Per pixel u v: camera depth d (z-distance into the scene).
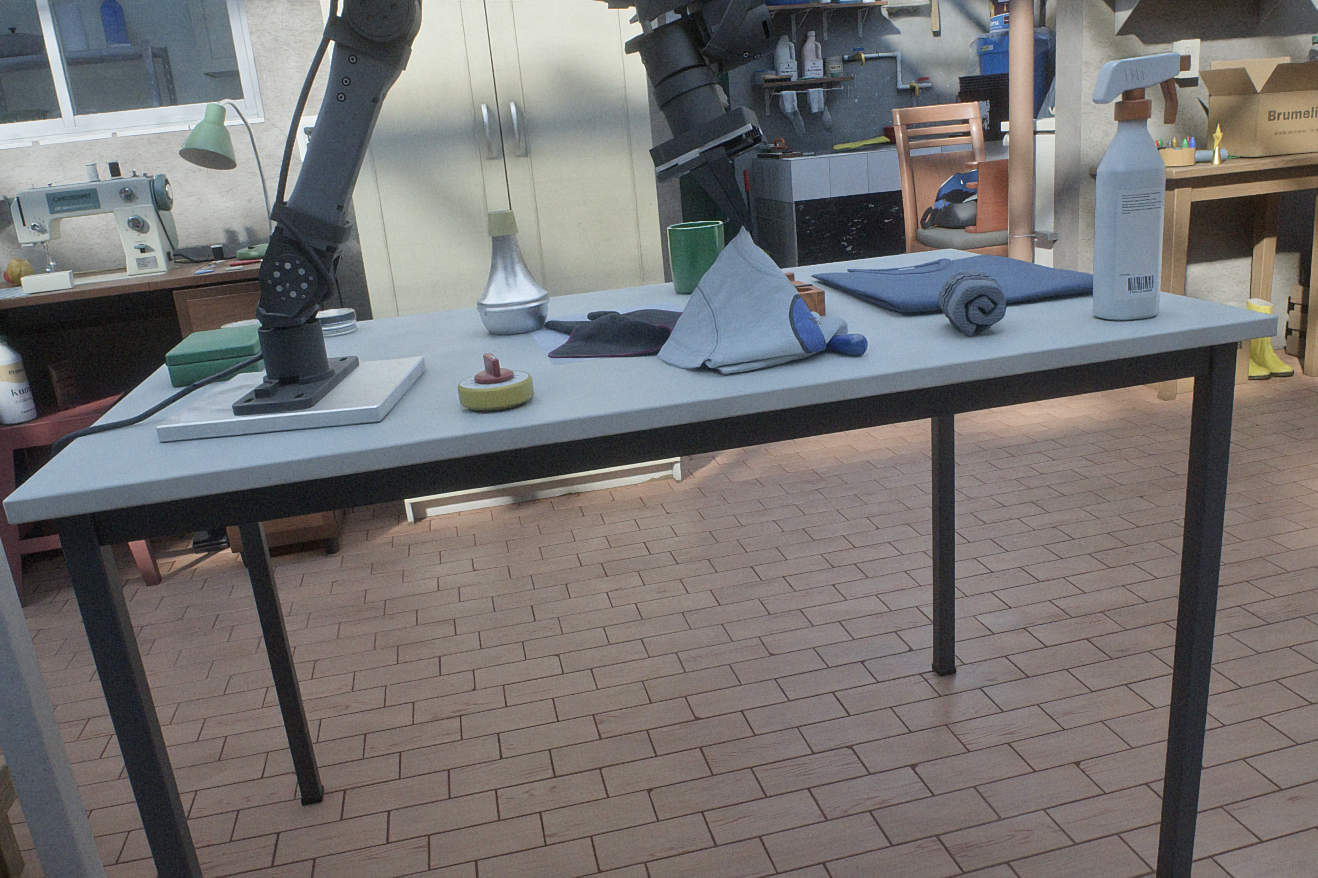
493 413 0.933
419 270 2.632
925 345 1.036
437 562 2.563
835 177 5.431
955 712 1.734
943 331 1.091
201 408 0.987
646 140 2.665
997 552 2.323
